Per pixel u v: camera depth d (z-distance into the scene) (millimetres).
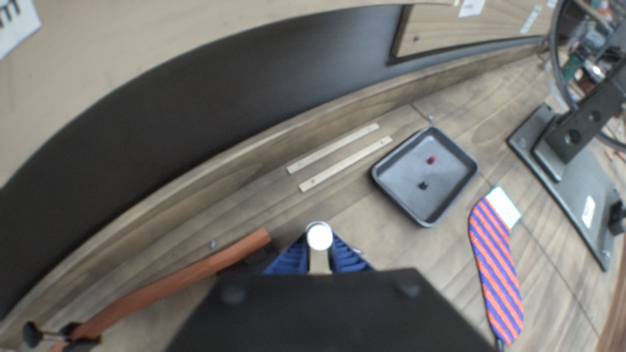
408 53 320
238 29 85
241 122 252
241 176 292
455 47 417
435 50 385
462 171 388
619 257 370
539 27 586
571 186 414
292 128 290
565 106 634
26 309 97
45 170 97
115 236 191
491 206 361
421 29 289
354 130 392
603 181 462
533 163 417
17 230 83
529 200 389
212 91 195
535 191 404
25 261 100
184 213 262
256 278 66
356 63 297
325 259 289
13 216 76
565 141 394
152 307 216
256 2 79
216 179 262
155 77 142
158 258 246
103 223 187
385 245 309
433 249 317
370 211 329
